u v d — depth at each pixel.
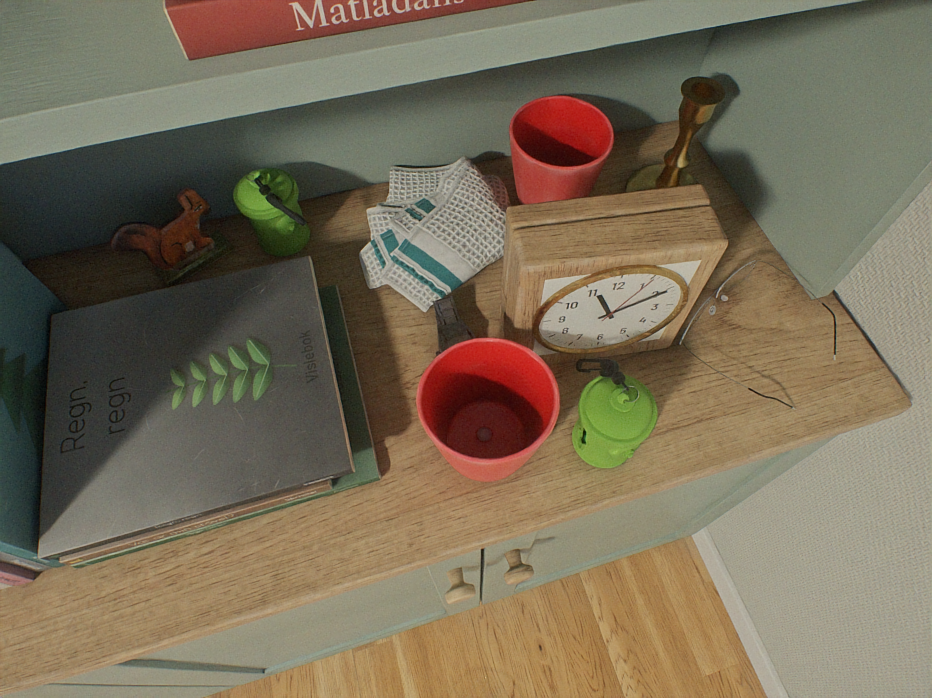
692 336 0.596
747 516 0.939
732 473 0.687
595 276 0.448
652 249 0.443
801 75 0.556
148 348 0.524
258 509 0.491
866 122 0.501
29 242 0.622
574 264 0.438
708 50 0.677
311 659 0.927
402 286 0.613
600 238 0.447
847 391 0.567
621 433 0.460
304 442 0.482
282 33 0.244
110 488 0.462
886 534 0.656
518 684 1.011
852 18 0.487
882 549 0.668
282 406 0.498
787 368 0.579
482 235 0.609
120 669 0.550
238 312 0.544
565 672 1.020
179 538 0.491
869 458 0.653
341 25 0.249
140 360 0.518
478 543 0.494
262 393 0.503
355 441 0.525
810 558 0.805
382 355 0.582
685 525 0.961
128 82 0.236
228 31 0.237
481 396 0.544
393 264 0.612
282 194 0.582
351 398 0.546
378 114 0.620
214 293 0.555
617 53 0.646
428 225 0.611
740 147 0.666
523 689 1.007
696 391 0.565
